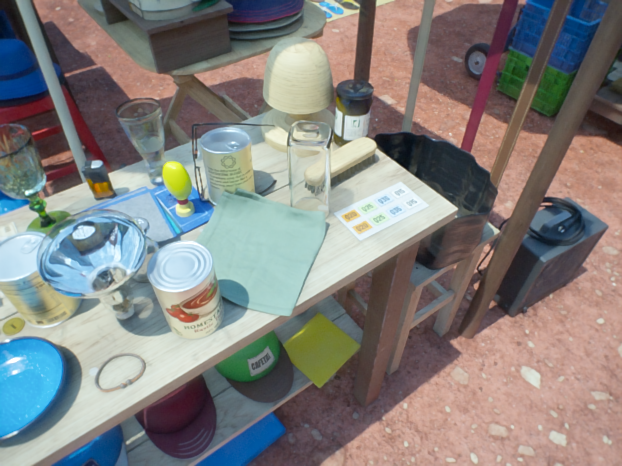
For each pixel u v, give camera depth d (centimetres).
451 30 308.3
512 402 137.9
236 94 256.8
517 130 112.9
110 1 131.7
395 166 87.2
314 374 114.2
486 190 106.5
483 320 156.8
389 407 137.1
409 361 146.7
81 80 268.4
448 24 315.0
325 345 119.6
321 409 136.6
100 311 65.8
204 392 109.6
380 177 85.1
